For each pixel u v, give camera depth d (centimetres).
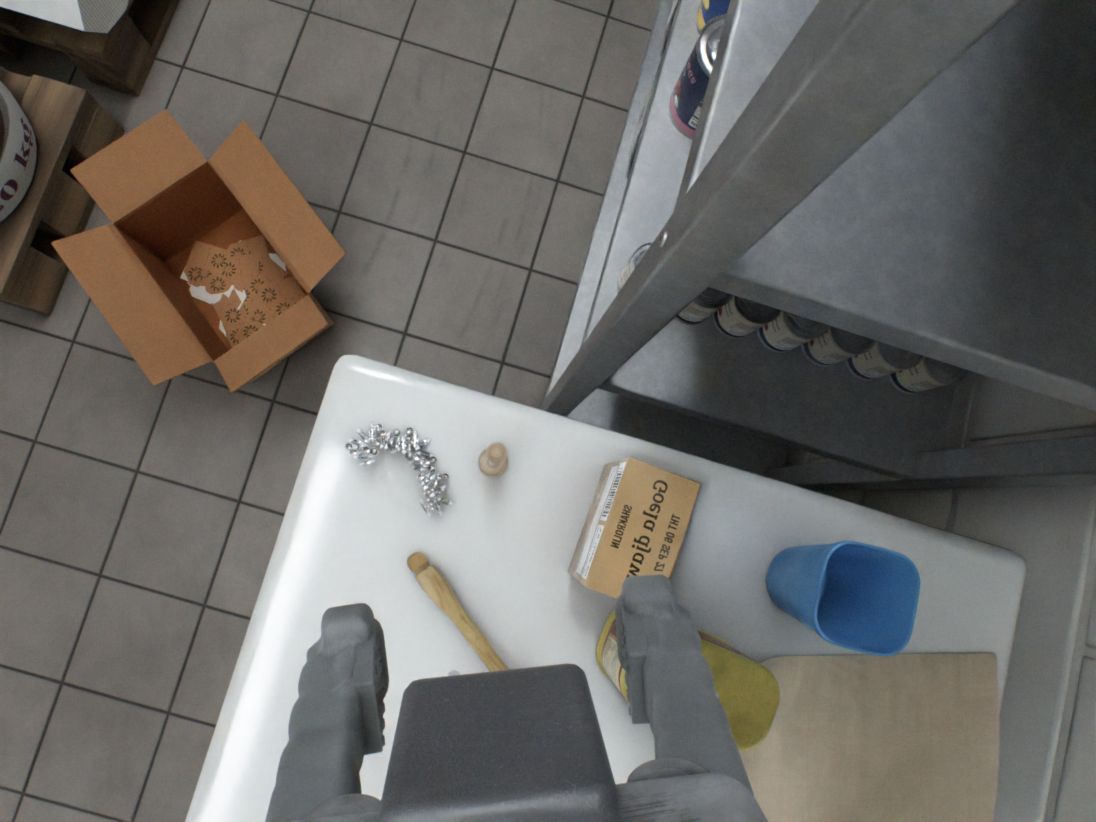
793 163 27.0
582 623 50.3
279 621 48.5
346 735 16.6
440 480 50.7
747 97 41.0
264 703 47.8
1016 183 41.9
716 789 11.8
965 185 41.6
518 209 143.5
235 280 136.0
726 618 51.2
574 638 50.1
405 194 141.8
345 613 21.2
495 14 148.3
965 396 84.6
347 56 144.3
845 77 21.7
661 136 83.4
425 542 50.1
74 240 111.5
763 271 39.8
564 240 143.5
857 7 19.2
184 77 140.8
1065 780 56.8
